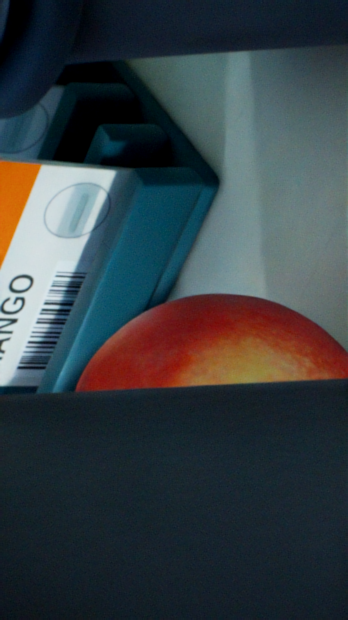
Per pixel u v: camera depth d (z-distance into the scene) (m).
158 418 0.053
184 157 0.492
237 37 0.379
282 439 0.050
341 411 0.053
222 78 0.487
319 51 0.456
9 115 0.347
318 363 0.409
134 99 0.508
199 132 0.497
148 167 0.498
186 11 0.363
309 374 0.405
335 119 0.453
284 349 0.407
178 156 0.493
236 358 0.400
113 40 0.355
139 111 0.506
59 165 0.476
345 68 0.449
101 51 0.357
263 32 0.383
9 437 0.051
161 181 0.474
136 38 0.359
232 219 0.489
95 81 0.521
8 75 0.333
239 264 0.488
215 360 0.399
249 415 0.053
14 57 0.331
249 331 0.408
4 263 0.493
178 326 0.411
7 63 0.332
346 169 0.451
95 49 0.355
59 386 0.513
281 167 0.471
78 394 0.058
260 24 0.380
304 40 0.396
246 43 0.384
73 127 0.499
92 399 0.055
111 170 0.486
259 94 0.476
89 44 0.352
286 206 0.471
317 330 0.424
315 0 0.388
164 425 0.052
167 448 0.050
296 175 0.467
